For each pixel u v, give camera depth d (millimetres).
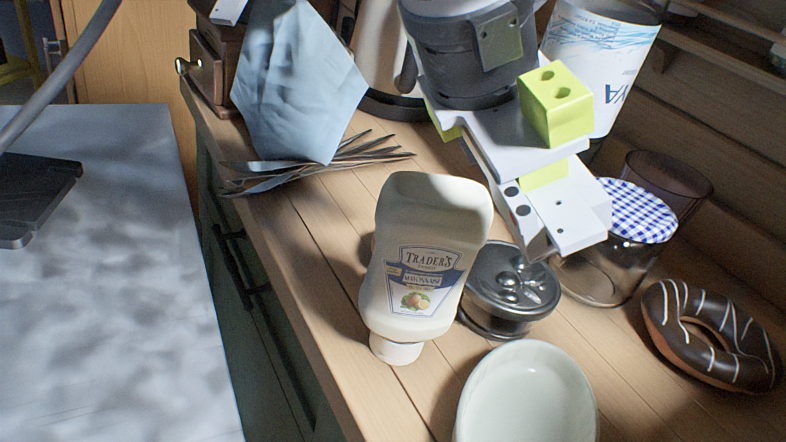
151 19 1124
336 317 407
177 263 459
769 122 527
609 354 431
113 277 432
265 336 589
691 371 416
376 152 612
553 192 228
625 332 457
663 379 421
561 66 219
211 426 347
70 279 422
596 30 411
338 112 562
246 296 549
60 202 492
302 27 515
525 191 231
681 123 604
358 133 657
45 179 500
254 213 490
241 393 810
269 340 576
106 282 427
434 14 214
